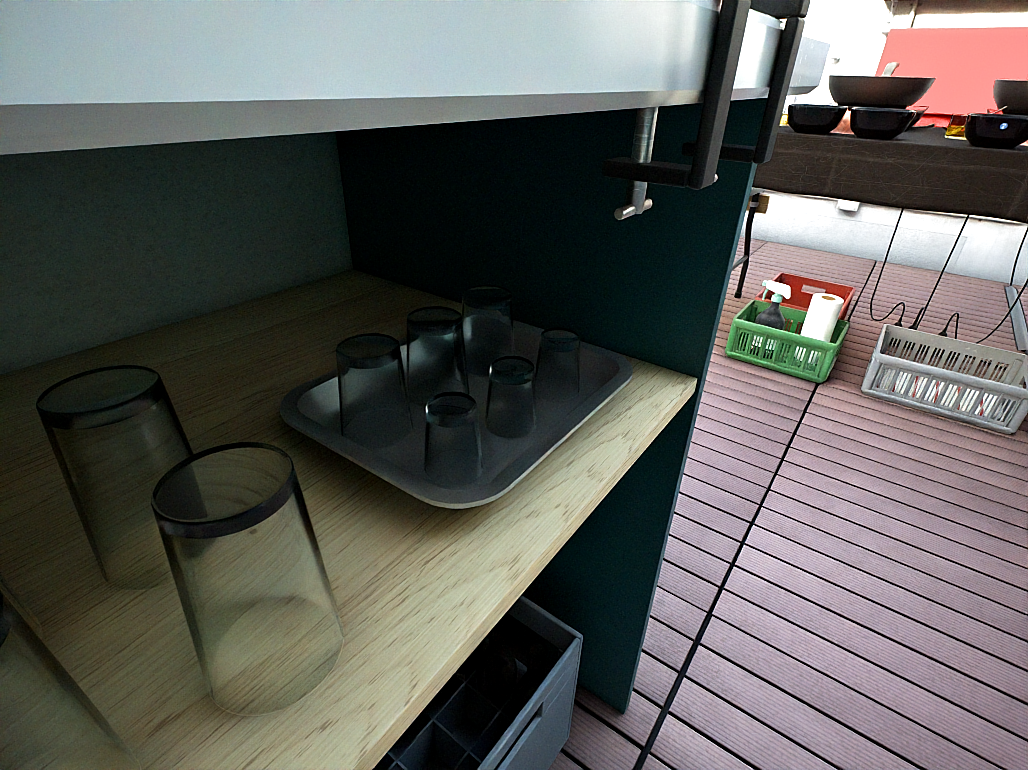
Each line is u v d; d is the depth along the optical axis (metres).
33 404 0.482
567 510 0.389
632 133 0.506
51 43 0.066
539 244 0.613
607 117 0.513
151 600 0.315
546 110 0.158
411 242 0.730
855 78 1.732
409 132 0.657
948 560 1.193
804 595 1.091
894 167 1.462
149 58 0.074
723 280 0.511
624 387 0.543
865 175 1.505
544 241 0.608
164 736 0.253
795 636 1.011
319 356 0.578
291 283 0.748
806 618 1.046
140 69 0.074
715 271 0.512
